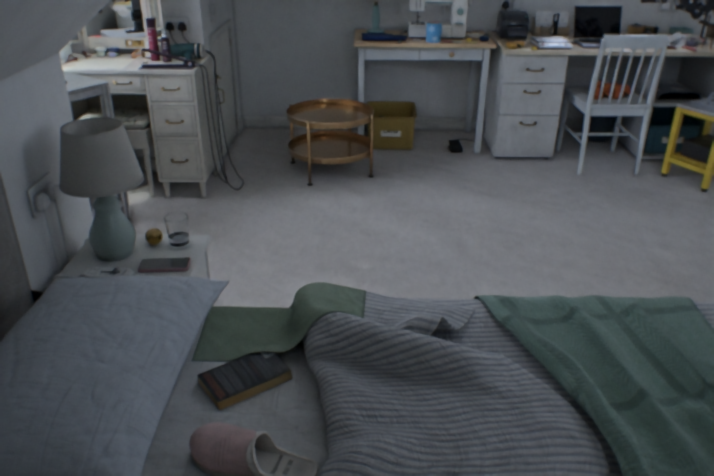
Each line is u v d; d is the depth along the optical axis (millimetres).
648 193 3906
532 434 1211
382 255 3206
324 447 1271
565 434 1209
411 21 4419
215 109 3964
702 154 3941
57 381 1203
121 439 1124
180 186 3978
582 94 4198
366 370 1377
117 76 3479
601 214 3639
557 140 4778
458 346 1365
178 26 3742
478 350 1505
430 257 3189
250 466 1175
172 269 1952
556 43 4106
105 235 1962
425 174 4168
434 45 4162
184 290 1535
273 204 3744
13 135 1767
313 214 3626
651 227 3494
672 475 1158
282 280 2990
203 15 3801
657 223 3538
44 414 1142
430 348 1349
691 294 2894
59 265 1993
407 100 4908
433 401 1296
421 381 1345
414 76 4823
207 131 3770
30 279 1867
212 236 3382
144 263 1978
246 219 3565
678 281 2994
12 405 1155
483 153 4523
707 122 4154
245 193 3885
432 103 4914
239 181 4052
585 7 4266
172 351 1357
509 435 1208
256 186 3982
